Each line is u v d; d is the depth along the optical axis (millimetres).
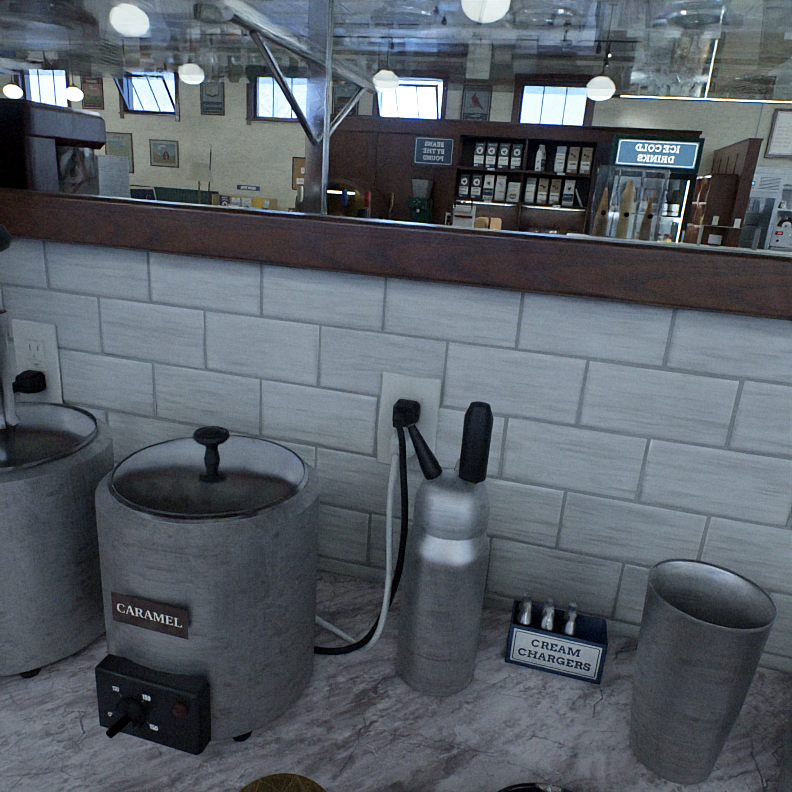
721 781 571
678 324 648
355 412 771
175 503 512
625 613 751
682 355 655
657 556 722
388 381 743
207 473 555
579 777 565
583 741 602
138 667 538
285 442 810
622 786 559
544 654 680
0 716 584
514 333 695
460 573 596
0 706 594
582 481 721
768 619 535
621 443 697
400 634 652
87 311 832
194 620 518
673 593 598
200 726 525
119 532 509
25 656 616
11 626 602
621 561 737
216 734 558
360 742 584
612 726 622
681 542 711
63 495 599
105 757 551
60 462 596
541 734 607
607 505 721
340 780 545
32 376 855
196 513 506
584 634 710
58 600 621
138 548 504
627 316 659
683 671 524
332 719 607
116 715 523
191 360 811
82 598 642
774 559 688
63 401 886
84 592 643
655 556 723
